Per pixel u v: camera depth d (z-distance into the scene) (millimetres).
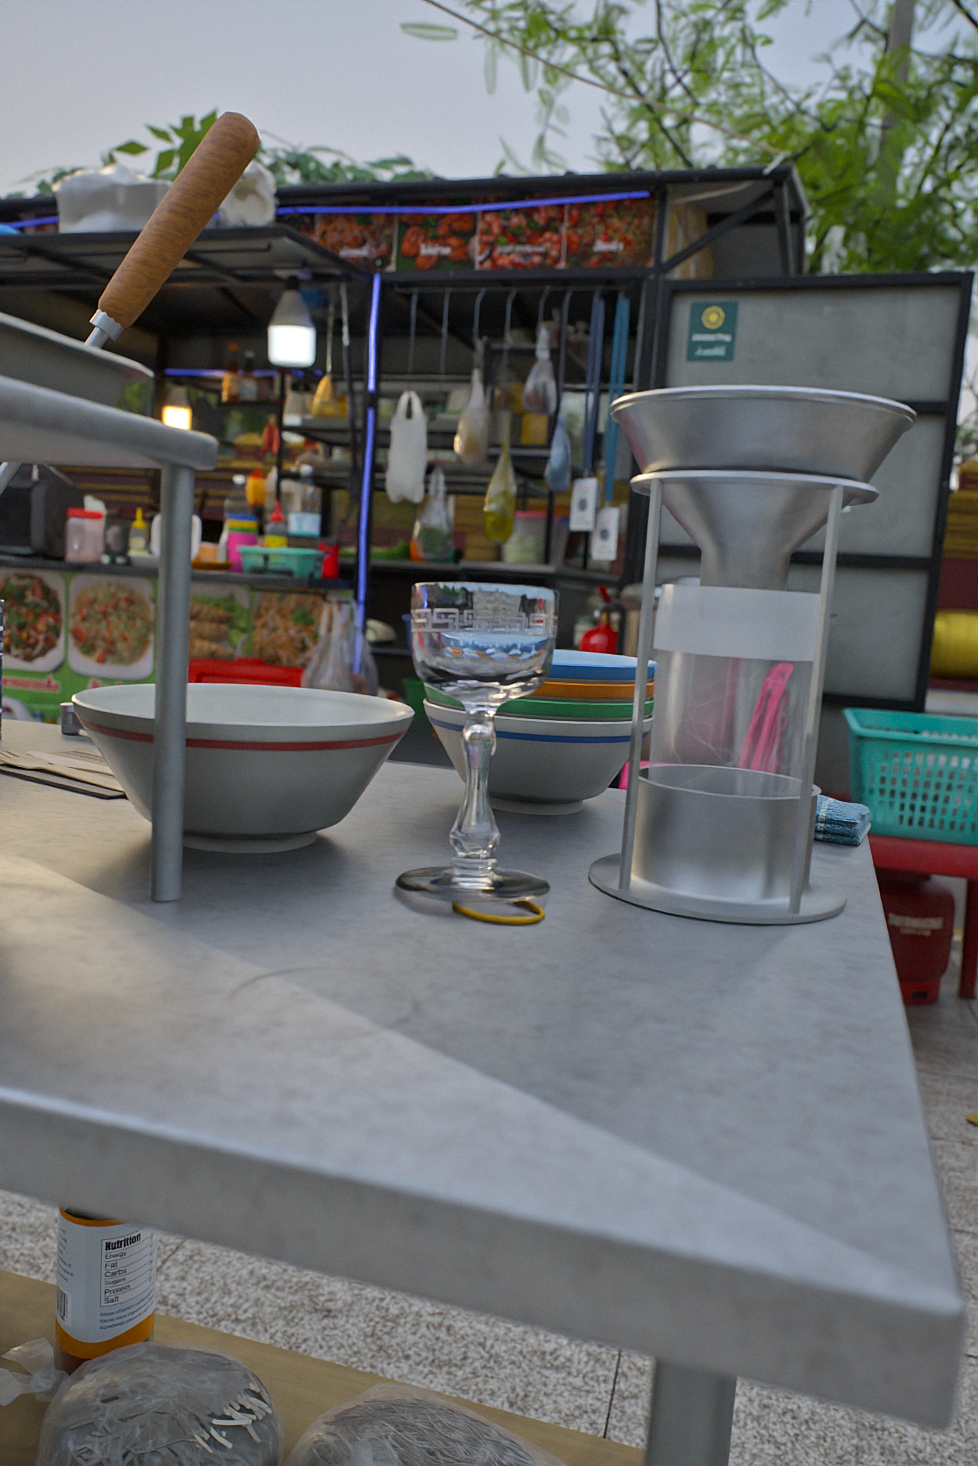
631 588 2674
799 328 2920
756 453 501
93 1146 304
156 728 487
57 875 525
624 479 3187
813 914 529
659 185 2971
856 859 670
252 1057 342
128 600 3609
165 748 486
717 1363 258
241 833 570
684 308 3014
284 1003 387
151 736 535
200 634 3545
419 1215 277
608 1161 294
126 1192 302
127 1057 337
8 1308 951
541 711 688
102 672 3664
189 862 564
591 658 826
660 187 2972
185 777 547
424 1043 361
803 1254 257
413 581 5010
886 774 2228
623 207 3042
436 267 3208
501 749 705
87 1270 848
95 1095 311
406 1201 278
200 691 693
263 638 3482
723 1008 410
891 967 470
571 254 3094
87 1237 845
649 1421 308
